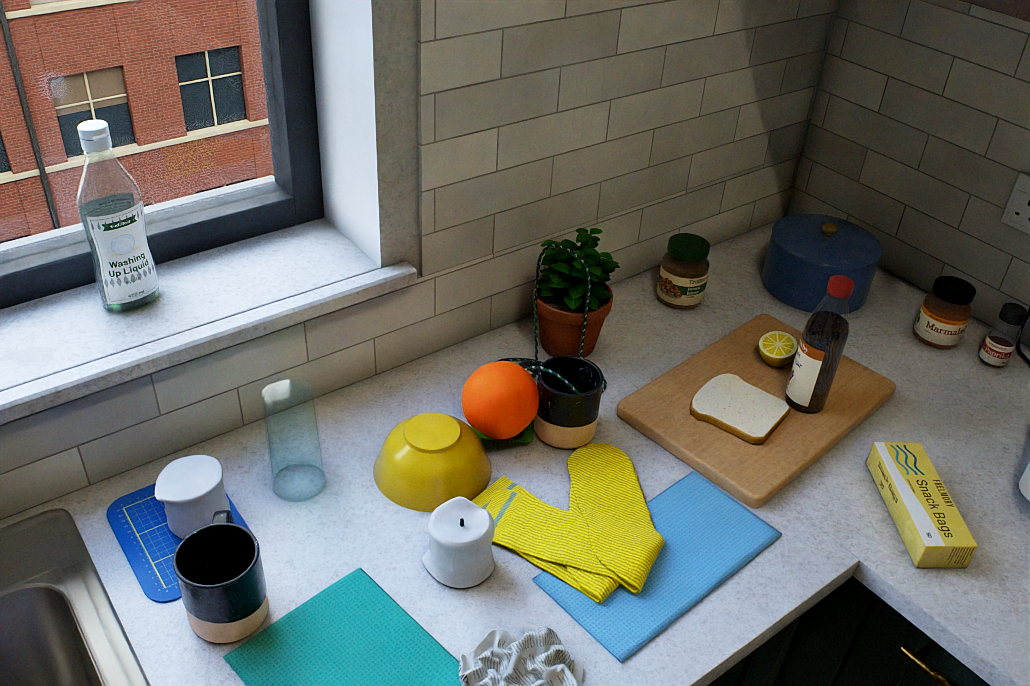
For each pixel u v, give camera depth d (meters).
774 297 1.507
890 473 1.114
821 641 1.207
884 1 1.436
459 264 1.273
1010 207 1.371
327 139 1.204
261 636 0.921
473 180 1.209
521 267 1.355
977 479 1.171
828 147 1.616
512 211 1.283
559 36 1.172
